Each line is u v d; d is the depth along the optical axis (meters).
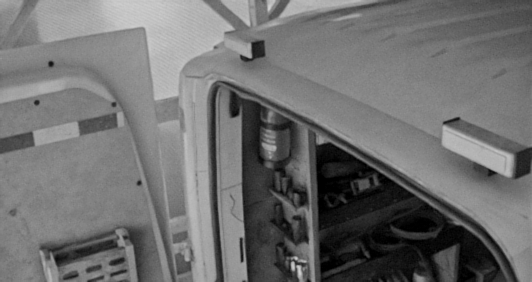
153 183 2.299
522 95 1.272
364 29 1.828
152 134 2.234
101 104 2.011
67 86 1.937
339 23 1.912
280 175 2.460
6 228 1.975
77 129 1.995
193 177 2.262
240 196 2.330
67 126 1.974
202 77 1.998
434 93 1.382
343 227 2.820
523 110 1.227
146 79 2.153
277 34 2.011
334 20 1.950
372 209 2.530
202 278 2.473
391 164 1.216
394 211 2.942
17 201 1.966
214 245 2.342
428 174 1.151
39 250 2.061
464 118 1.273
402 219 2.985
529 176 1.078
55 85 1.915
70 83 1.939
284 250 2.619
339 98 1.507
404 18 1.886
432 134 1.274
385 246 2.723
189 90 2.072
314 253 2.456
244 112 2.302
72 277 2.044
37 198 1.999
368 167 2.626
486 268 3.161
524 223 0.987
